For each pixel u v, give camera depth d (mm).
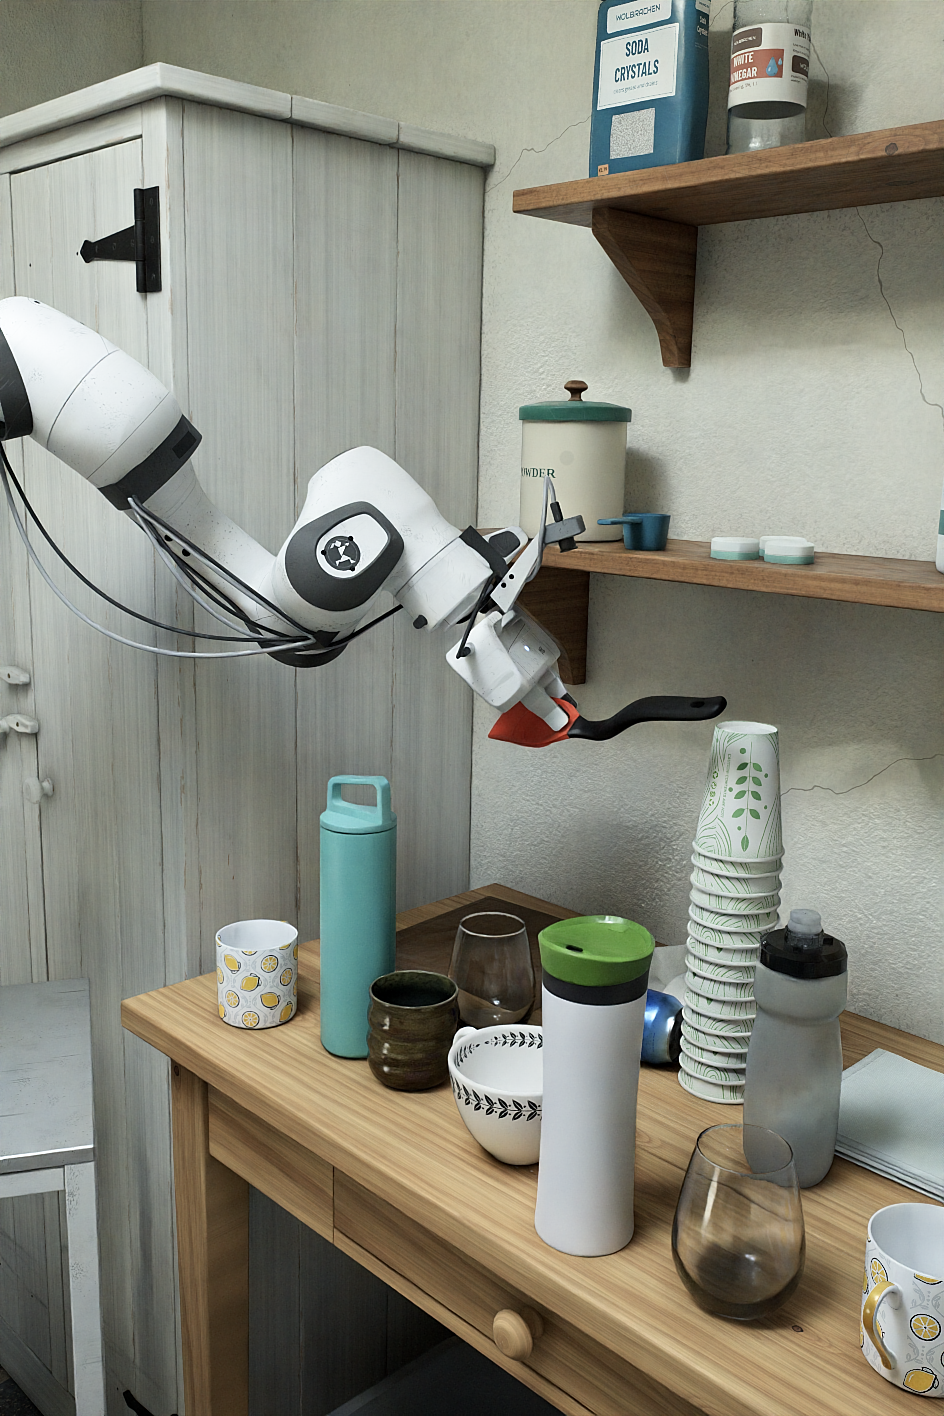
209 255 1311
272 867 1495
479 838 1712
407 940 1489
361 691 1547
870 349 1229
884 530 1242
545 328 1518
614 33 1270
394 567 1147
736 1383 800
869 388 1235
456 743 1675
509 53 1505
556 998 893
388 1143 1063
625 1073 900
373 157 1434
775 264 1290
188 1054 1229
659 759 1476
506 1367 1014
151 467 1113
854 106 1210
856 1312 868
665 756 1469
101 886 1554
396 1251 1096
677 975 1371
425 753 1639
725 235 1327
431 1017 1128
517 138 1512
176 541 1120
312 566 1107
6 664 1668
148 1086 1531
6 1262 1929
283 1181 1216
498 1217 965
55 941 1667
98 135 1345
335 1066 1190
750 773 1084
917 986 1278
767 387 1314
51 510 1526
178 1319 1551
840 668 1295
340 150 1402
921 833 1254
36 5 1921
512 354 1561
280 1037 1245
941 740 1227
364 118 1396
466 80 1559
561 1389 973
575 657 1521
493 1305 1013
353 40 1694
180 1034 1247
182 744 1382
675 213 1276
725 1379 803
